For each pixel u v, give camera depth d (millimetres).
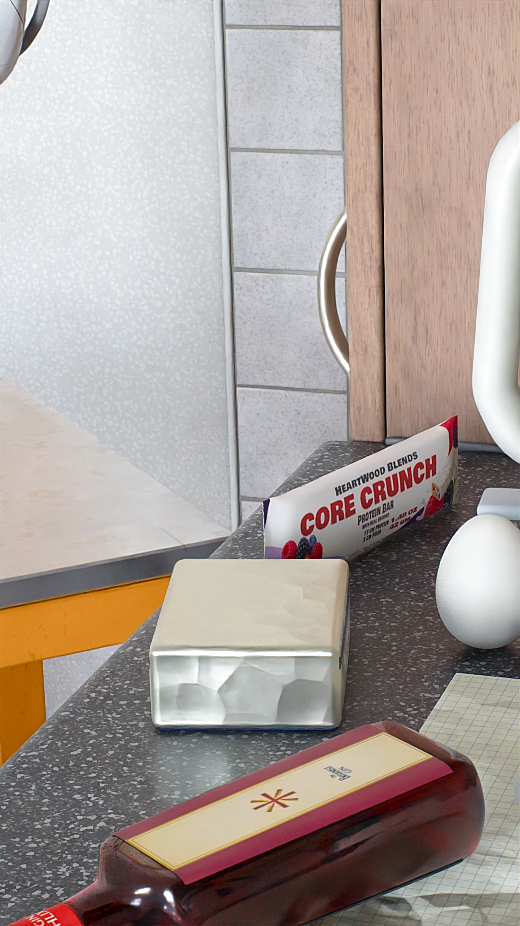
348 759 782
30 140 2020
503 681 937
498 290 962
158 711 898
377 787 763
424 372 1219
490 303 965
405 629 992
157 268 2019
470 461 1203
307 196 1948
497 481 1172
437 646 973
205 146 1971
